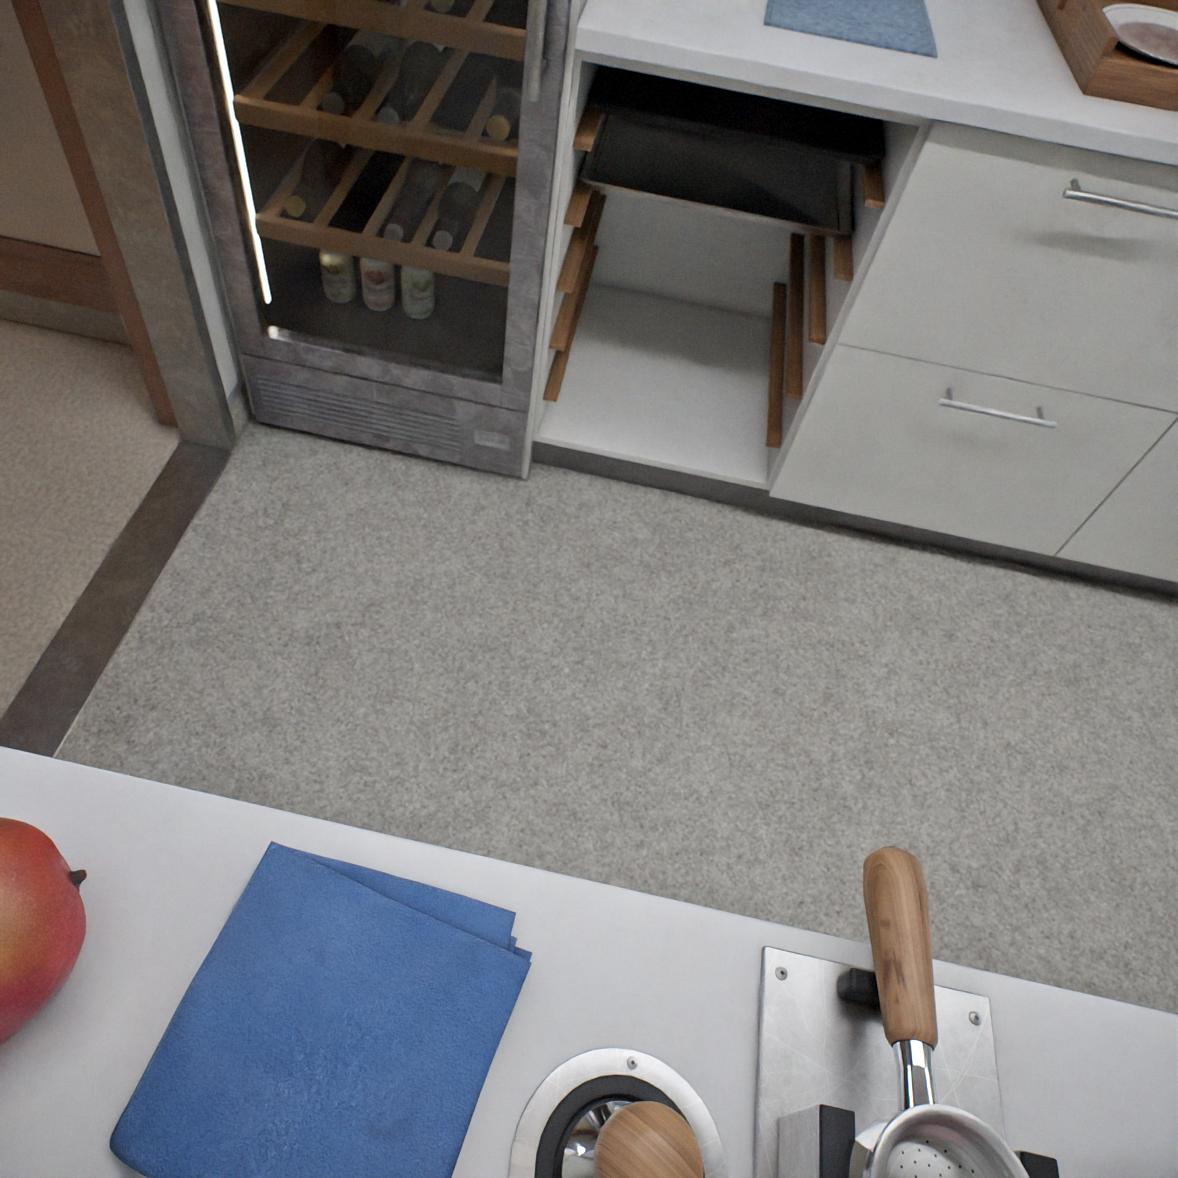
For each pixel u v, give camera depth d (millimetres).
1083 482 1632
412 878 477
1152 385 1450
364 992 431
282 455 1881
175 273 1527
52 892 396
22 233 1838
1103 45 1173
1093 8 1219
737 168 1599
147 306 1599
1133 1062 458
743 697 1634
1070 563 1875
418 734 1521
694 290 2144
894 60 1213
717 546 1851
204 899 460
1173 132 1164
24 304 1982
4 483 1759
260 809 491
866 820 1510
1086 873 1493
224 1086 402
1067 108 1176
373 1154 392
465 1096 409
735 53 1173
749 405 1957
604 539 1831
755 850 1457
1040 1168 368
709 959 468
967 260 1345
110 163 1382
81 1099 402
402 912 455
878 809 1525
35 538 1686
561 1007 446
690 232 2029
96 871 463
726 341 2089
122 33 1231
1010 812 1547
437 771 1484
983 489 1690
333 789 1446
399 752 1497
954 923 1417
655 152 1604
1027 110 1159
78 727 1466
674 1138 340
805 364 1674
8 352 1984
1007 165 1228
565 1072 427
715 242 2037
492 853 1409
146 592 1636
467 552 1773
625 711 1590
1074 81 1233
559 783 1493
